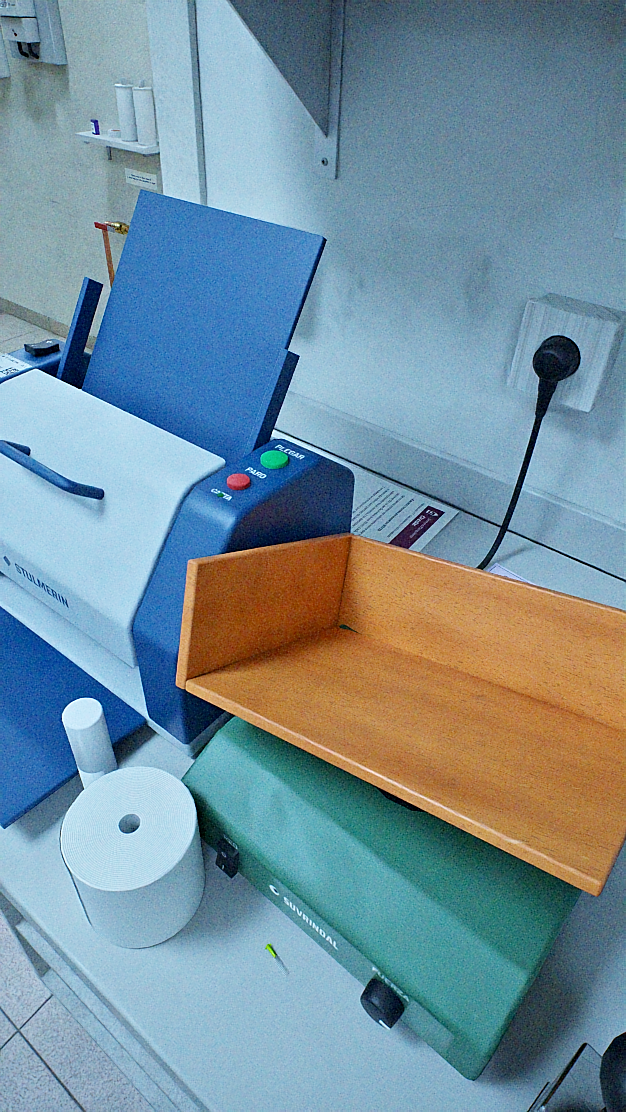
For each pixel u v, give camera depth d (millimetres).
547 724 439
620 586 722
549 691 471
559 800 354
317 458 510
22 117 2774
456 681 485
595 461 698
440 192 662
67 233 2958
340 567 548
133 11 2204
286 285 522
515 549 763
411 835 424
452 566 501
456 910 391
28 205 3030
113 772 445
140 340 597
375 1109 380
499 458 766
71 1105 1091
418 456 818
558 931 386
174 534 475
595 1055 334
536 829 326
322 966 435
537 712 454
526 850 312
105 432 527
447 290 706
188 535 470
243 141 770
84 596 512
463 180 643
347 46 648
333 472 529
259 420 515
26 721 539
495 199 633
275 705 411
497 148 611
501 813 335
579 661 457
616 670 444
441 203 666
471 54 587
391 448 837
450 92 612
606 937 454
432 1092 387
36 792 490
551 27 543
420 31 603
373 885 406
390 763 366
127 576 492
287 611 502
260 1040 403
